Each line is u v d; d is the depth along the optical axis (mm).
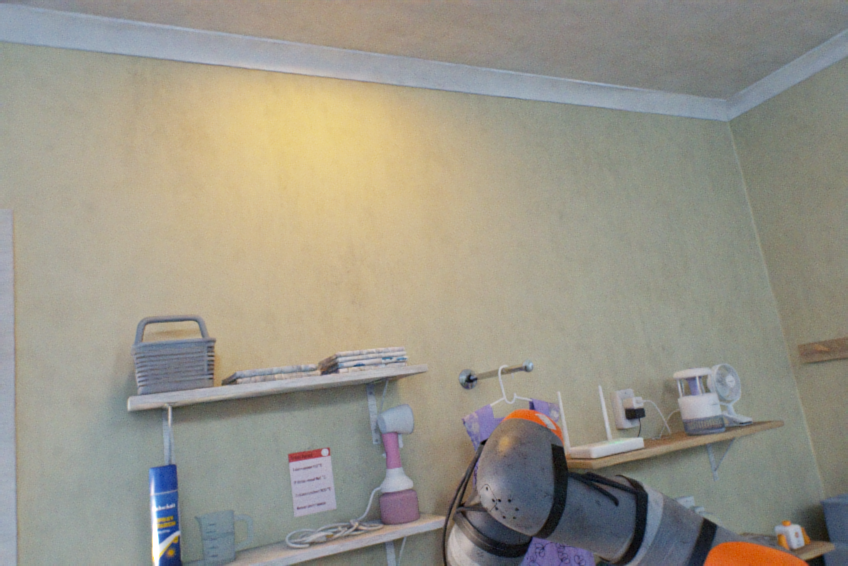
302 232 1701
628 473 1973
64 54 1547
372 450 1638
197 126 1647
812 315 2345
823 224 2296
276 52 1761
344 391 1644
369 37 1791
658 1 1823
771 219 2475
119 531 1355
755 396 2304
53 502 1317
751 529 2138
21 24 1493
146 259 1513
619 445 1723
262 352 1578
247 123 1709
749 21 2001
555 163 2159
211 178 1630
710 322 2297
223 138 1670
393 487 1501
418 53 1907
